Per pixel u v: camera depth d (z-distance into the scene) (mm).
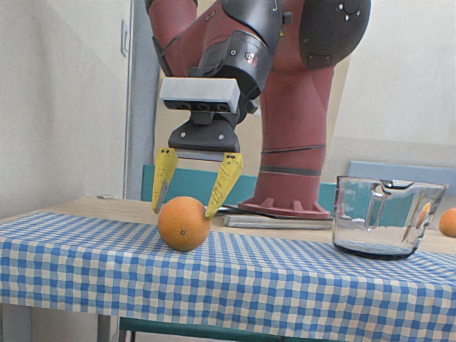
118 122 1638
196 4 728
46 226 667
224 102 522
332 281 533
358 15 715
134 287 537
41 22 840
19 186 801
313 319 541
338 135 2866
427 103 2792
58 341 1146
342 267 602
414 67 2730
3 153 727
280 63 839
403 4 2629
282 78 905
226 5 594
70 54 1021
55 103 949
